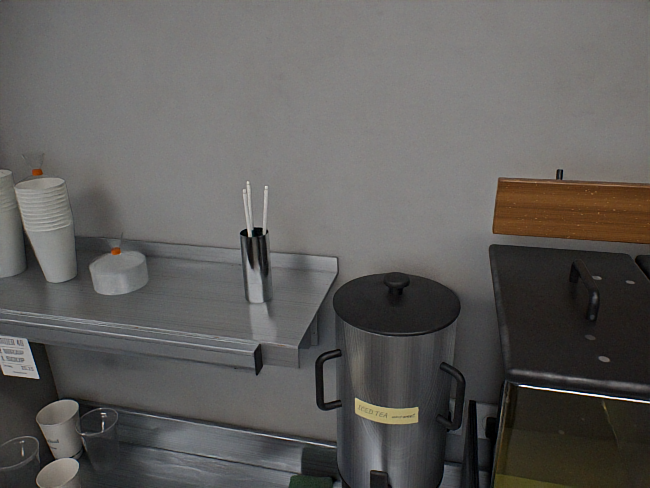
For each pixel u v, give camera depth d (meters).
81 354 1.208
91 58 0.918
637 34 0.708
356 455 0.835
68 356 1.221
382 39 0.790
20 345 0.854
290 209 0.936
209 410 1.176
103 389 1.235
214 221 0.984
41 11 0.908
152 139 0.950
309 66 0.832
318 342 1.032
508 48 0.753
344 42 0.805
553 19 0.726
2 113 1.008
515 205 0.689
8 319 0.816
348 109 0.842
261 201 0.944
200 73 0.880
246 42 0.841
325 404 0.826
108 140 0.973
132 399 1.224
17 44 0.943
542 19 0.729
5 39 0.945
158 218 1.012
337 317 0.790
